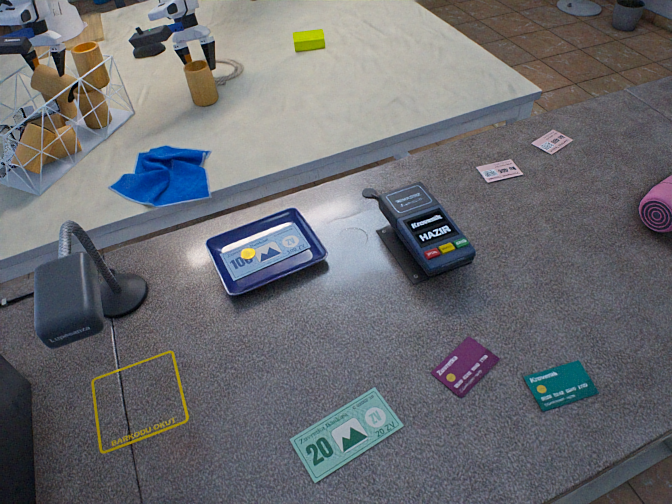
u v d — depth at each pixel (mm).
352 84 1369
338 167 1214
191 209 1133
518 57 3104
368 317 772
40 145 1115
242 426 671
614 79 2877
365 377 705
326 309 788
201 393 708
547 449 618
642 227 854
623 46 3150
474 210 912
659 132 1031
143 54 1572
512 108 1303
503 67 1374
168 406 698
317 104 1314
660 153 984
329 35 1581
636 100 1116
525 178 960
